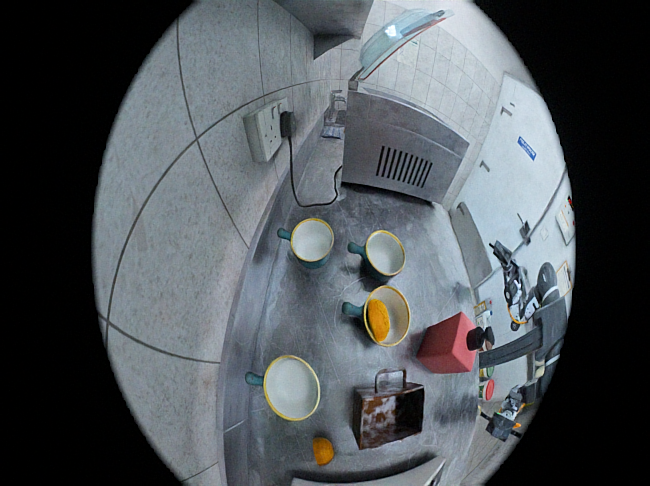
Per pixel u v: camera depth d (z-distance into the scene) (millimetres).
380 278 314
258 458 115
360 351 267
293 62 269
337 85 1046
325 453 126
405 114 297
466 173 1371
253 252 255
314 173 557
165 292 73
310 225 368
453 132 278
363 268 362
